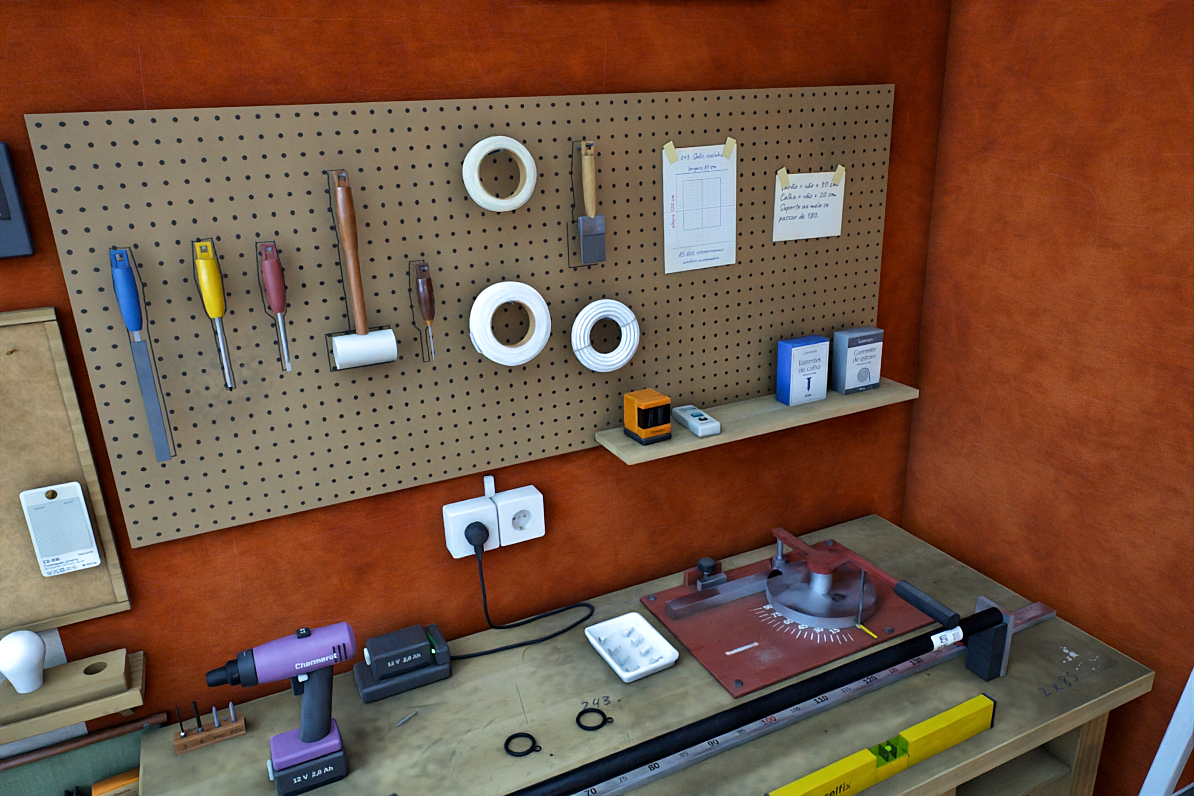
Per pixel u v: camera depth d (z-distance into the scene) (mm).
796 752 1226
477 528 1414
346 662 1449
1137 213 1363
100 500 1187
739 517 1751
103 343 1128
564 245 1379
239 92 1133
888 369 1816
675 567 1713
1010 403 1648
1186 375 1338
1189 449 1354
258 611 1354
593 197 1325
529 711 1330
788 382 1584
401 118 1212
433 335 1326
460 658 1456
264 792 1191
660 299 1489
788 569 1643
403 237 1262
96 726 1293
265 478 1275
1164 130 1303
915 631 1490
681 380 1559
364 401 1308
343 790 1189
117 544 1231
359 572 1411
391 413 1333
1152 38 1296
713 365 1581
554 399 1454
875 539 1800
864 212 1634
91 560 1189
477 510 1428
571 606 1594
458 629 1529
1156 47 1293
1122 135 1362
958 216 1681
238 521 1276
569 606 1592
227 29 1107
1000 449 1688
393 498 1400
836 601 1533
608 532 1614
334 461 1314
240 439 1242
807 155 1538
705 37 1407
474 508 1429
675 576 1690
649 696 1353
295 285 1214
